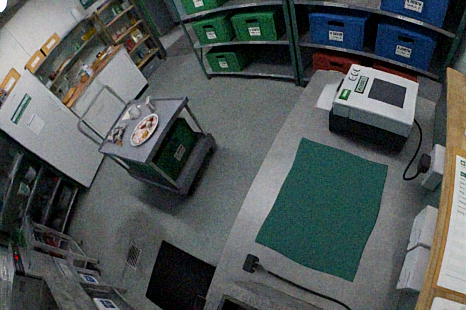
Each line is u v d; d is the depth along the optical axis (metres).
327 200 0.629
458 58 1.110
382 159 0.656
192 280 1.480
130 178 1.783
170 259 1.529
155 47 2.174
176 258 1.529
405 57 1.244
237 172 1.693
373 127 0.594
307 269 0.583
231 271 0.590
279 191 0.642
